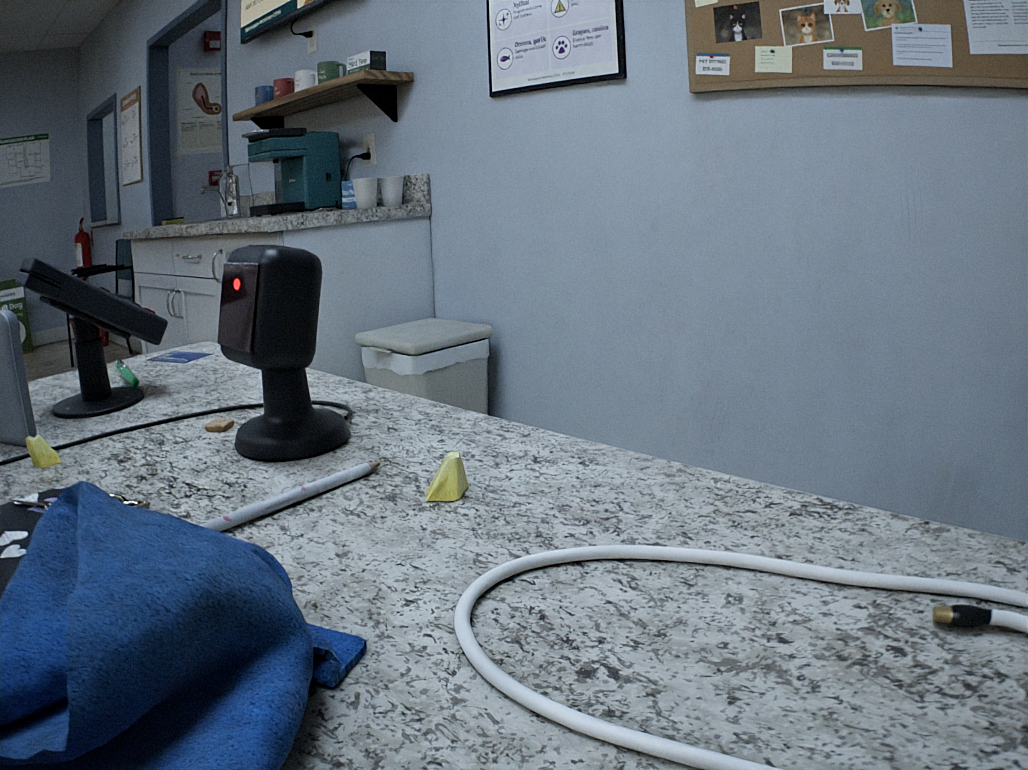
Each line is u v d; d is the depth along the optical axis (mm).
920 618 290
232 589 242
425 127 2294
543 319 2121
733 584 340
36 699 194
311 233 2048
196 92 4320
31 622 210
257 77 2992
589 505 440
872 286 1454
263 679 235
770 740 230
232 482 487
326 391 717
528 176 2045
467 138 2176
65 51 5136
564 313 2063
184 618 221
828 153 1454
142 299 2978
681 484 464
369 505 449
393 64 2341
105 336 5197
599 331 1992
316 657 278
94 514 246
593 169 1889
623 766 225
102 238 5216
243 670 242
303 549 391
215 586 237
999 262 1248
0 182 4952
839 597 318
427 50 2216
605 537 398
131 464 521
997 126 1184
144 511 268
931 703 233
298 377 549
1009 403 1285
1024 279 1217
